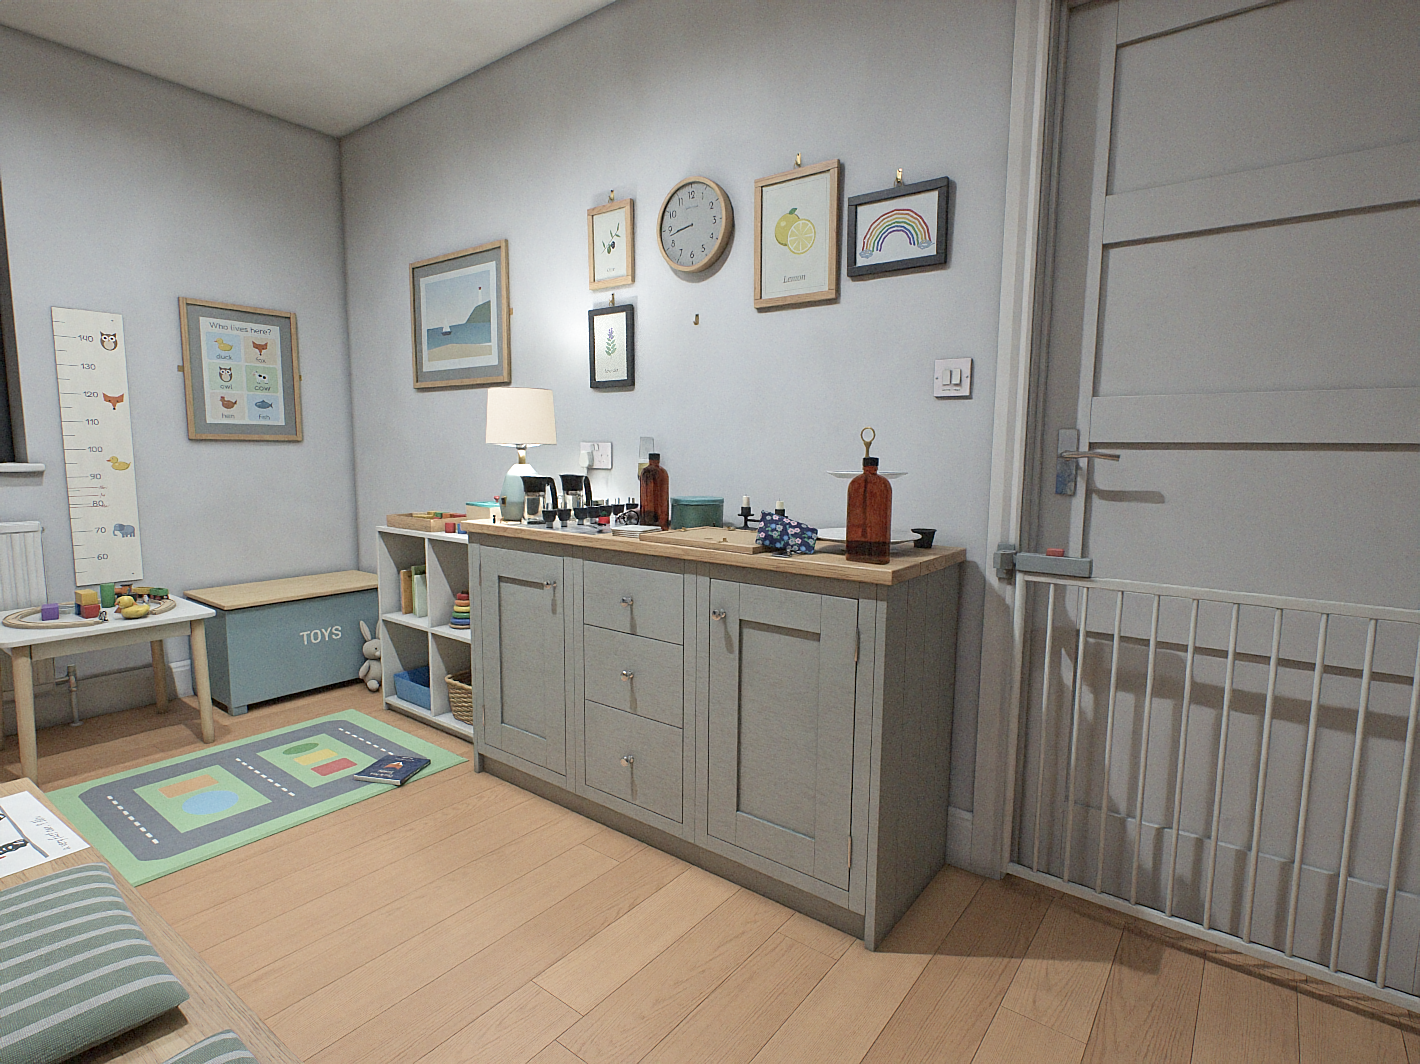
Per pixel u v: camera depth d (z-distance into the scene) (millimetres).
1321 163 1377
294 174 3188
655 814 1862
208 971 809
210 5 2321
